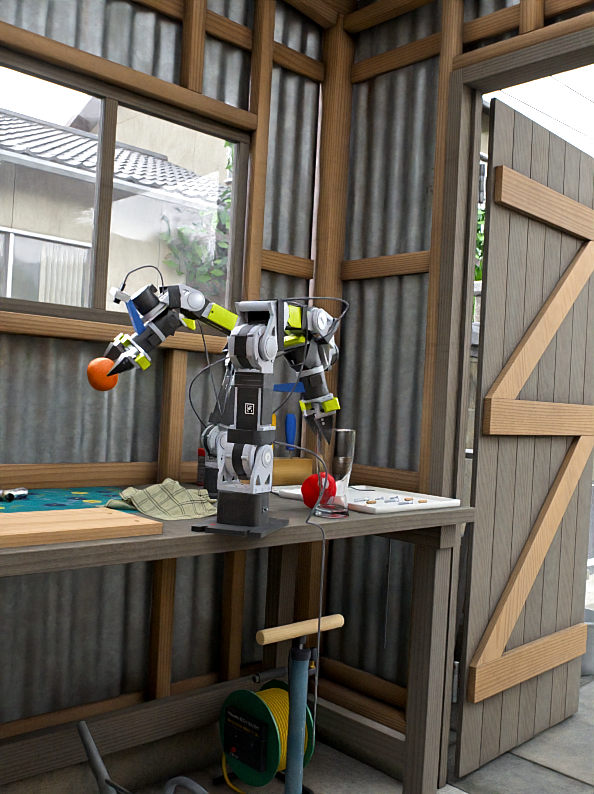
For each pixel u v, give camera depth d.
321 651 2.464
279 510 1.659
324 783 2.099
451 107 2.096
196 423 2.204
